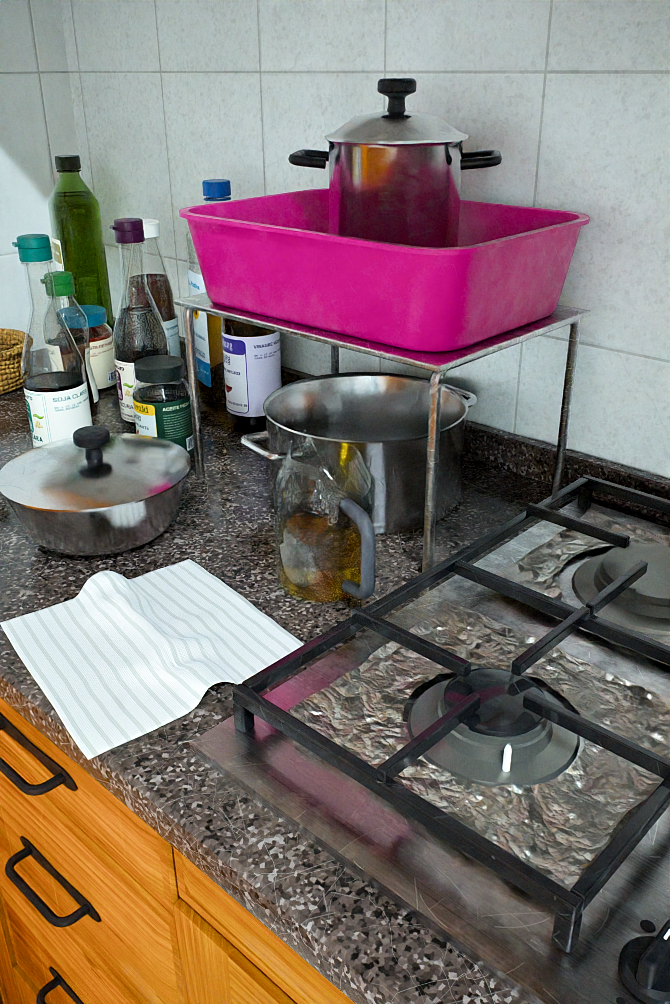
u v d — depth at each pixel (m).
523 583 0.776
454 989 0.449
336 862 0.521
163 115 1.249
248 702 0.590
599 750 0.589
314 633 0.730
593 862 0.467
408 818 0.540
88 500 0.784
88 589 0.771
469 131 0.930
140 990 0.765
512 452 1.000
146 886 0.690
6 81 1.303
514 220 0.874
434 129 0.763
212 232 0.841
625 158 0.828
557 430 0.976
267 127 1.122
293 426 1.003
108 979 0.833
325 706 0.629
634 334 0.879
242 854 0.527
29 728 0.740
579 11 0.813
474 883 0.497
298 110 1.078
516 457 0.998
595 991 0.439
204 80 1.171
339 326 0.784
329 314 0.786
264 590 0.790
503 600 0.757
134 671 0.676
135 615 0.728
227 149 1.184
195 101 1.196
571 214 0.831
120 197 1.380
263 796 0.557
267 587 0.795
